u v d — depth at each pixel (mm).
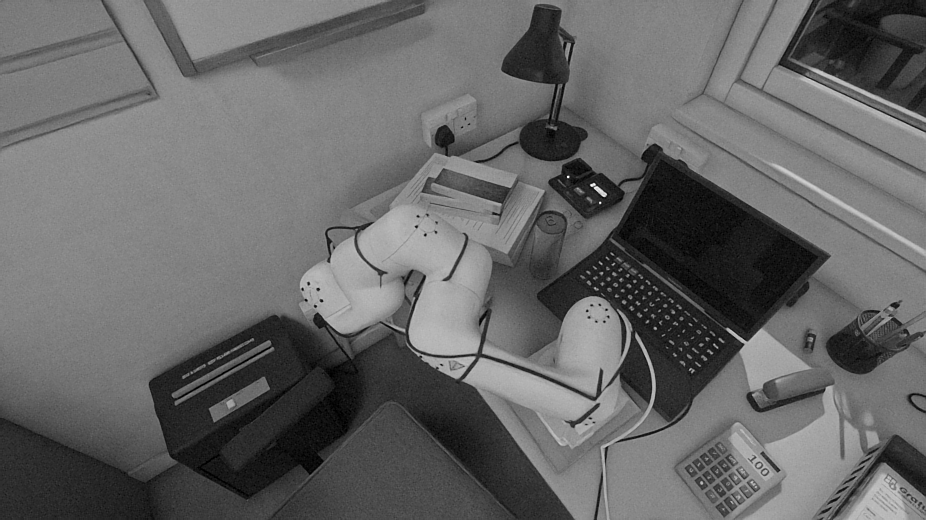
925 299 858
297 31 843
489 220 1028
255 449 857
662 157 915
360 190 1209
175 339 1158
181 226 972
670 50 1047
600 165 1245
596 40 1206
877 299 928
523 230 1037
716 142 1025
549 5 851
